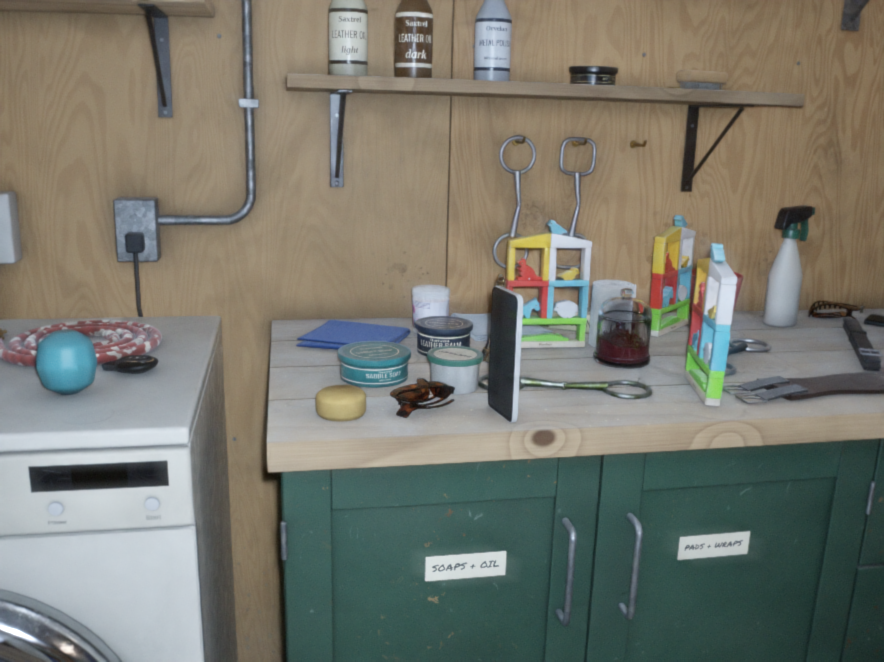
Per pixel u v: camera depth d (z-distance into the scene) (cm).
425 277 161.6
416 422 106.8
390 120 152.8
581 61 156.8
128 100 143.4
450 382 117.3
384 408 111.6
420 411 110.9
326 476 103.4
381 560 108.5
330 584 107.3
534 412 111.7
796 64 165.1
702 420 110.3
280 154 150.6
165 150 146.6
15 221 142.7
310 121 150.1
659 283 150.5
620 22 156.3
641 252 169.0
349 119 151.4
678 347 146.0
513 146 158.4
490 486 108.1
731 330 159.2
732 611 121.8
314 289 158.1
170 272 152.1
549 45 154.9
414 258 160.3
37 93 140.2
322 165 152.5
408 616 111.4
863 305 177.4
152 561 96.8
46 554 94.1
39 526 92.7
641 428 108.3
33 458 90.7
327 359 133.1
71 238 147.3
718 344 113.3
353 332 145.4
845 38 165.7
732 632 122.8
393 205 156.9
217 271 153.7
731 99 139.8
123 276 150.7
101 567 95.8
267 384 161.0
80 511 93.2
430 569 110.2
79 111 142.3
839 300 180.8
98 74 141.4
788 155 169.8
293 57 146.8
